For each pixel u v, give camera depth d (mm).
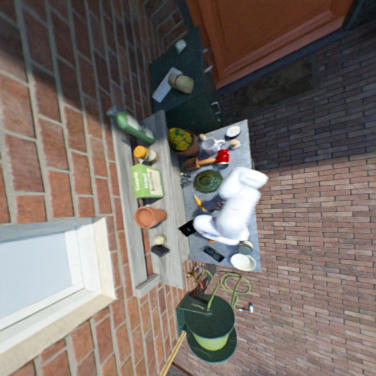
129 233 584
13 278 425
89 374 431
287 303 1419
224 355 721
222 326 751
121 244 570
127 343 558
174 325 857
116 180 575
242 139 736
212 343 735
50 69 409
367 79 1028
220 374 1902
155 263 700
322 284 1263
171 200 612
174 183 859
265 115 1372
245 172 390
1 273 406
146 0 833
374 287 1103
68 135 435
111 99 590
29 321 419
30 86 368
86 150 480
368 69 1022
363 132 1061
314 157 1216
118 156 567
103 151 535
